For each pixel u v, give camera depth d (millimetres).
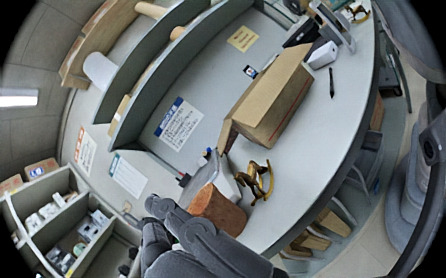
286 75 221
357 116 125
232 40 743
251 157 383
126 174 849
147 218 87
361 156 550
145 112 682
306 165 180
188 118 807
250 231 186
